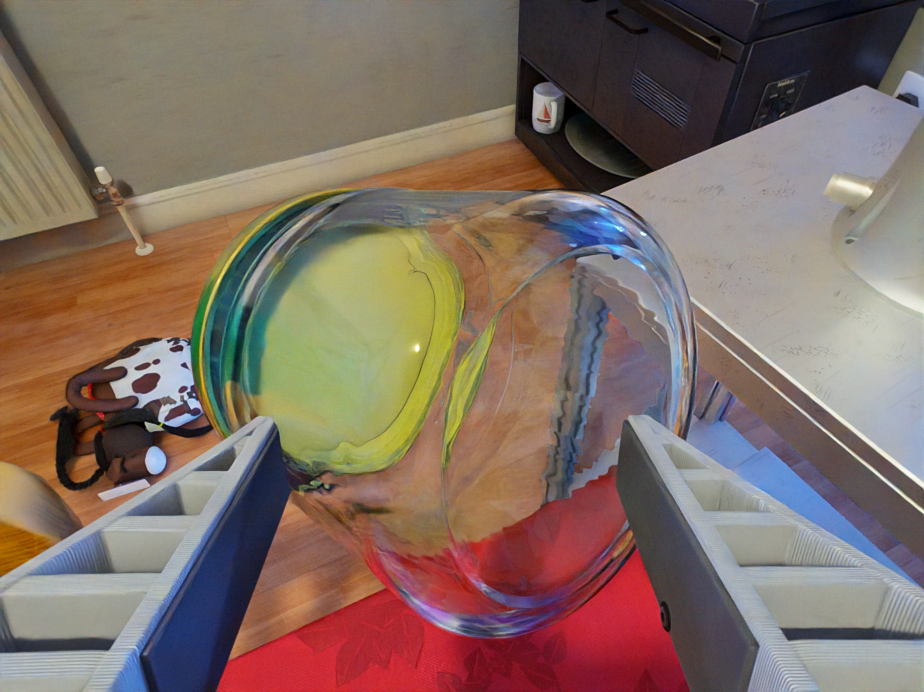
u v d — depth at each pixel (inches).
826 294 17.67
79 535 3.19
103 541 3.27
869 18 42.97
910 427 14.68
